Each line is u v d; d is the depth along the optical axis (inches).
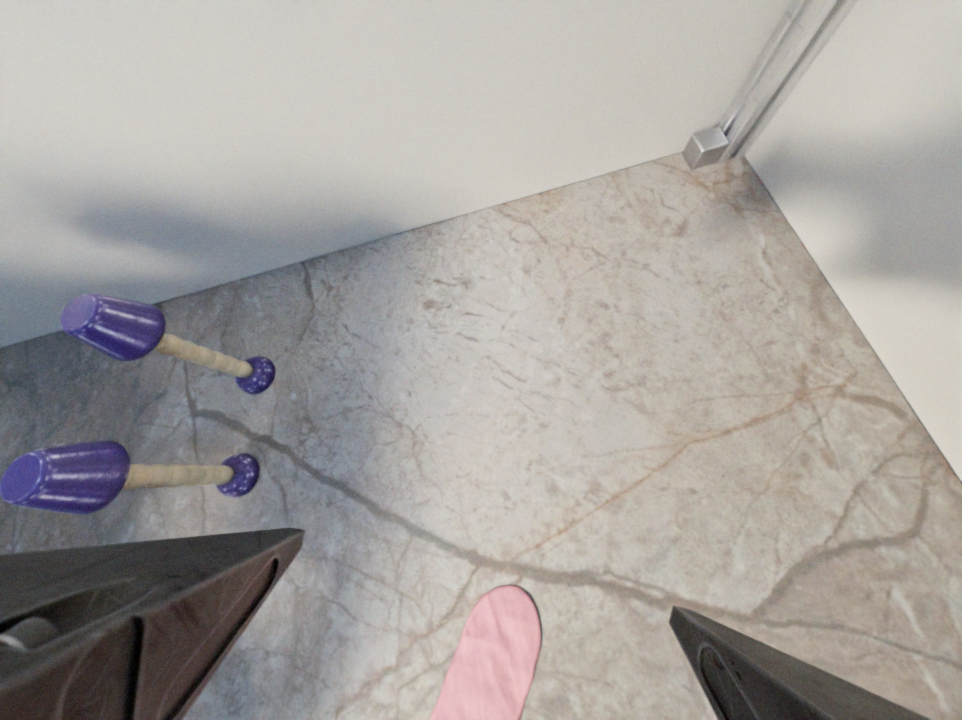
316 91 10.18
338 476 13.38
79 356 16.76
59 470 7.97
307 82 9.91
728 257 14.06
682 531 11.38
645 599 10.95
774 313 13.14
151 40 8.36
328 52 9.38
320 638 11.78
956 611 9.93
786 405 12.13
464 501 12.52
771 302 13.28
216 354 12.86
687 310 13.61
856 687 2.58
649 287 14.10
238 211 13.35
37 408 16.15
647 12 10.26
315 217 14.48
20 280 13.98
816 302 13.07
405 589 11.90
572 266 14.84
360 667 11.38
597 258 14.80
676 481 11.85
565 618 11.07
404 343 14.75
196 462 14.31
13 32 7.72
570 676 10.61
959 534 10.45
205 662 2.45
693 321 13.45
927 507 10.74
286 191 13.02
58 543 14.01
